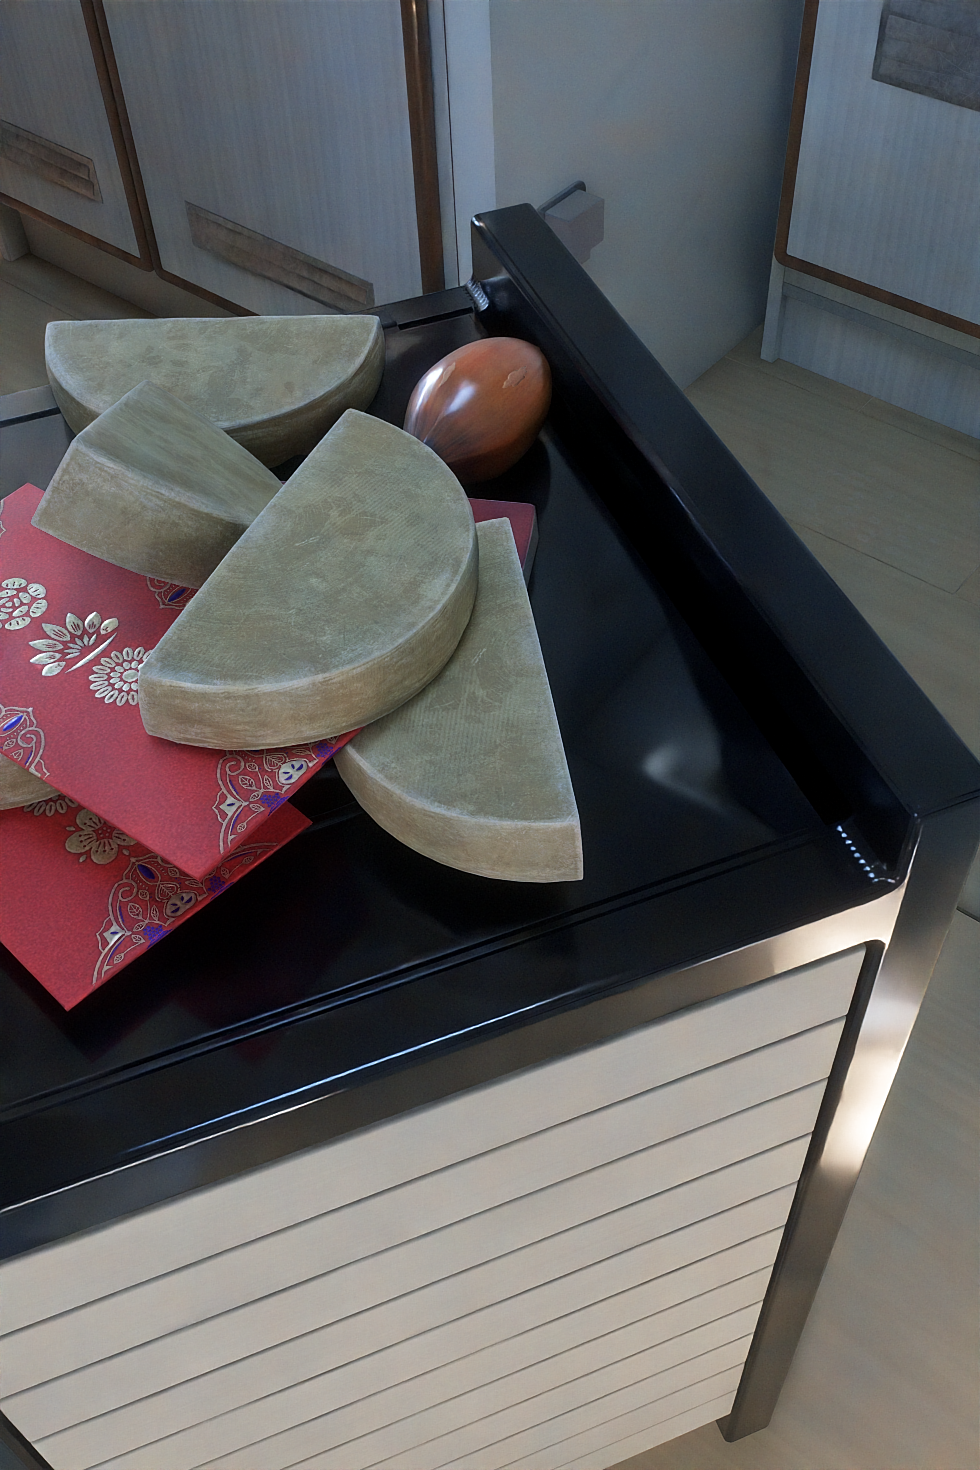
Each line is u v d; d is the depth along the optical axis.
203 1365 0.513
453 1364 0.608
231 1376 0.529
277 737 0.417
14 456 0.593
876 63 1.296
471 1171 0.482
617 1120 0.497
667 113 1.296
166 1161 0.402
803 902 0.445
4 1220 0.392
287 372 0.580
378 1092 0.419
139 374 0.580
